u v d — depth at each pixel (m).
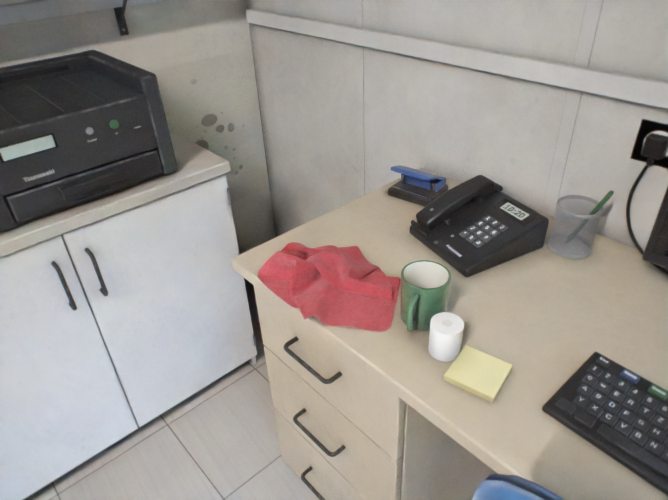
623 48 0.906
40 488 1.377
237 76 1.762
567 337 0.826
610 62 0.930
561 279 0.950
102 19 1.414
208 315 1.536
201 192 1.349
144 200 1.238
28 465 1.324
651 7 0.850
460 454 1.154
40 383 1.255
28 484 1.346
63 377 1.291
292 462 1.378
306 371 1.066
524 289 0.930
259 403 1.663
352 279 0.923
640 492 0.609
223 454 1.513
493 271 0.979
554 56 1.001
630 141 0.959
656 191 0.960
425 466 1.033
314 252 1.022
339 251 0.996
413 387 0.754
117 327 1.340
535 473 0.635
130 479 1.458
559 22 0.969
